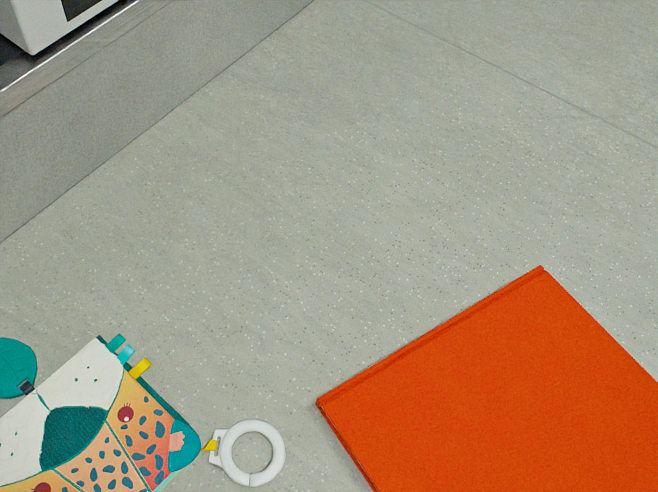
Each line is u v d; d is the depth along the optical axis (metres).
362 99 0.918
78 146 0.799
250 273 0.764
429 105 0.910
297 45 0.983
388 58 0.964
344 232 0.794
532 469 0.616
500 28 0.997
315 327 0.724
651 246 0.775
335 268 0.766
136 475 0.617
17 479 0.616
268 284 0.755
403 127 0.888
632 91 0.918
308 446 0.652
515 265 0.764
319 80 0.941
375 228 0.796
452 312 0.732
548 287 0.724
